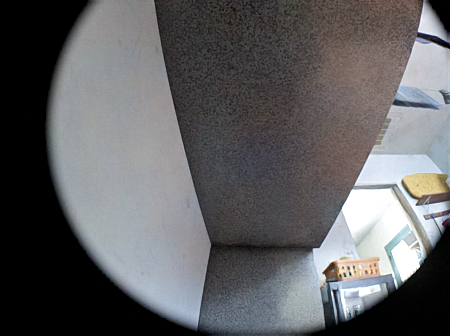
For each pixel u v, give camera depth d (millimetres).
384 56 340
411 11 290
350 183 547
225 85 380
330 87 380
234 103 403
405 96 1113
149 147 315
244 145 468
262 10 304
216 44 336
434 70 2139
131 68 255
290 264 732
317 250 1710
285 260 746
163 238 360
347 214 3944
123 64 237
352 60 348
